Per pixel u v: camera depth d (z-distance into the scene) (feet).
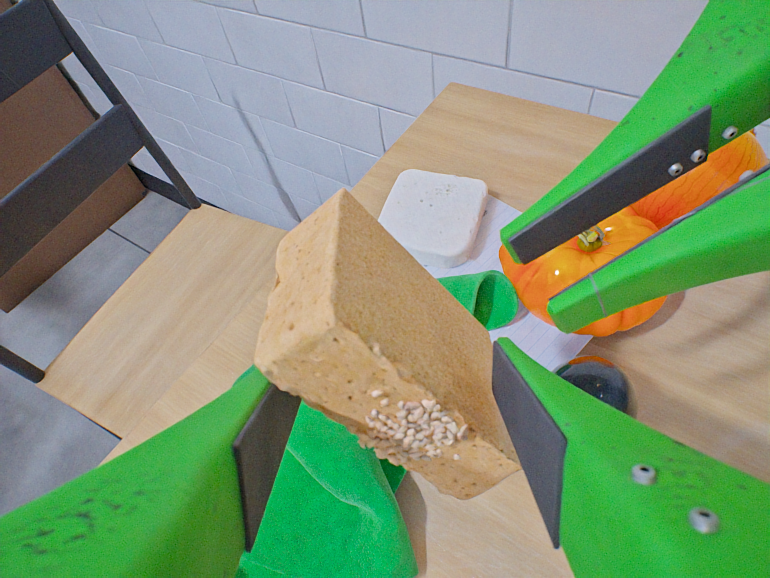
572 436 0.264
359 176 2.928
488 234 1.259
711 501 0.201
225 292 2.509
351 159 2.845
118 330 2.463
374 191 1.415
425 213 1.240
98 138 2.330
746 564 0.167
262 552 0.862
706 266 0.355
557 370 0.842
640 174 0.406
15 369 2.247
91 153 2.322
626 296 0.381
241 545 0.278
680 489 0.210
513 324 1.097
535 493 0.315
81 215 4.917
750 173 0.340
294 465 0.921
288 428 0.390
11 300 4.680
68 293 4.741
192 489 0.226
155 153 2.607
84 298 4.673
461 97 1.619
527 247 0.436
